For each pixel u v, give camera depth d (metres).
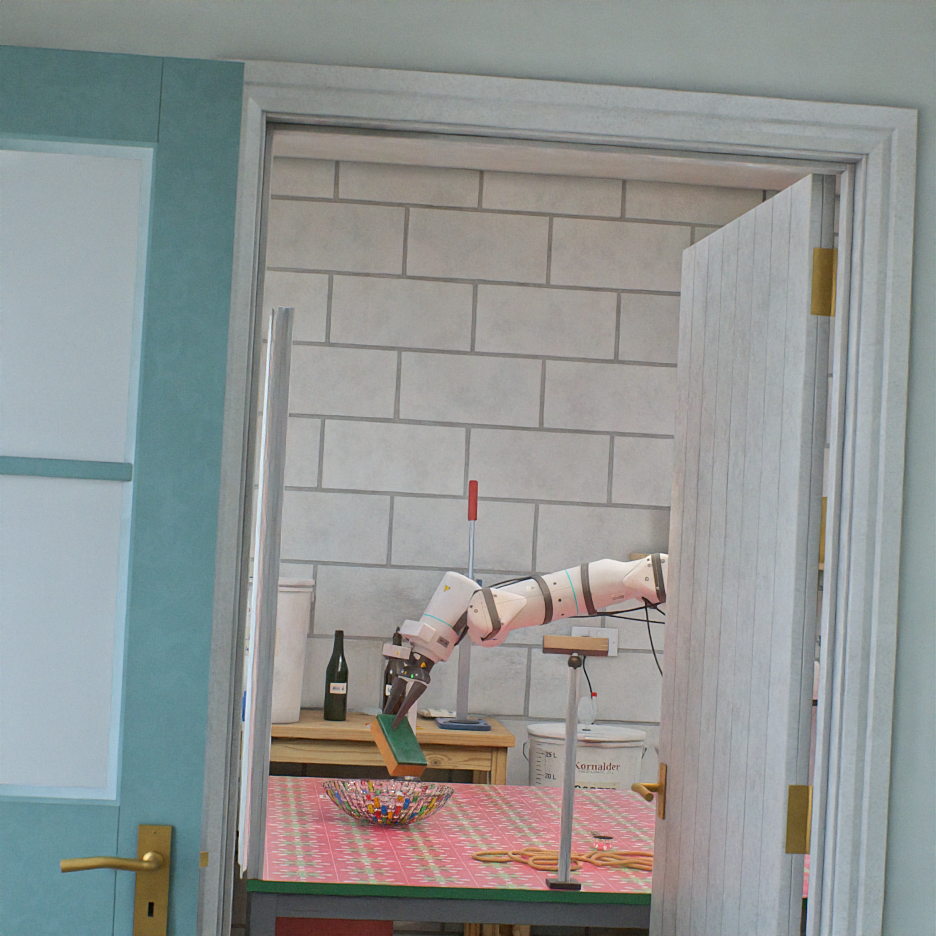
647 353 6.386
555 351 6.360
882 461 2.844
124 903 2.590
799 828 2.950
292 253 6.296
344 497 6.286
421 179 6.340
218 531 2.760
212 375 2.625
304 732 5.653
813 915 2.868
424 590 6.299
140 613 2.604
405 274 6.329
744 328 3.323
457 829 4.545
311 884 3.744
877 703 2.831
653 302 6.394
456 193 6.348
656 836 3.748
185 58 2.633
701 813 3.423
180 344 2.621
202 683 2.611
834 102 2.855
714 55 2.858
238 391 2.771
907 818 2.848
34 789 2.591
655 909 3.721
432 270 6.334
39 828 2.580
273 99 2.786
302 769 6.251
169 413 2.617
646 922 3.818
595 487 6.358
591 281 6.378
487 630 4.507
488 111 2.811
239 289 2.773
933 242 2.878
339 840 4.282
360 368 6.303
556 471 6.349
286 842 4.214
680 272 6.405
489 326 6.344
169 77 2.630
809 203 2.985
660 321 6.394
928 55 2.887
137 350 2.621
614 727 6.100
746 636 3.203
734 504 3.324
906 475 2.863
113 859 2.531
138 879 2.590
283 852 4.076
